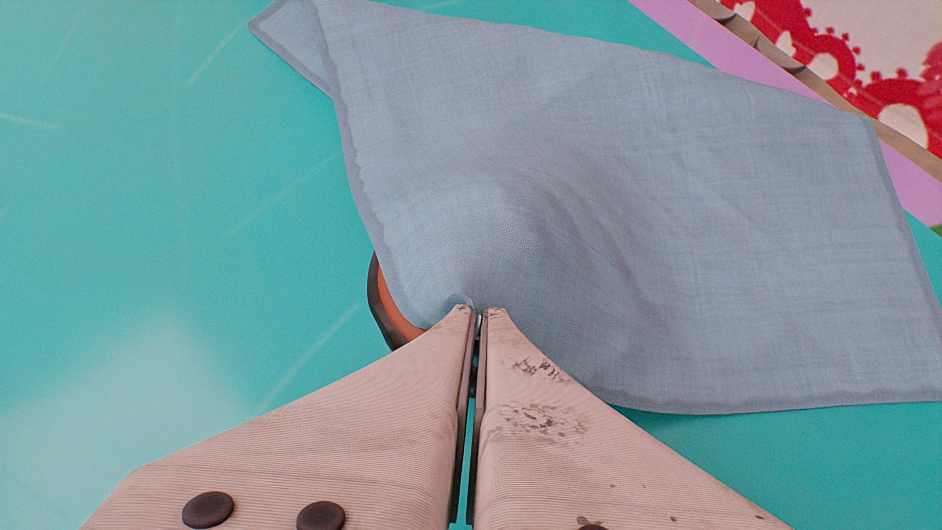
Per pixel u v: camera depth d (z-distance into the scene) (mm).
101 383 196
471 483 87
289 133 242
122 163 236
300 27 267
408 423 75
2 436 188
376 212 170
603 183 210
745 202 221
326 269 213
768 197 222
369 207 176
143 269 215
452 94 238
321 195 228
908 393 189
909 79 223
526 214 150
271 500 58
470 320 121
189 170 234
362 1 256
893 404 189
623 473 67
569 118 232
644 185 223
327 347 200
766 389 190
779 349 196
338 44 248
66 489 181
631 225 203
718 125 232
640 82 238
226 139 241
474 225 143
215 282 212
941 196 224
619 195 212
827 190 224
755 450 183
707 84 235
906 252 212
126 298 209
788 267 210
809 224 217
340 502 59
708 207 220
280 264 215
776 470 180
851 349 196
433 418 77
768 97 236
